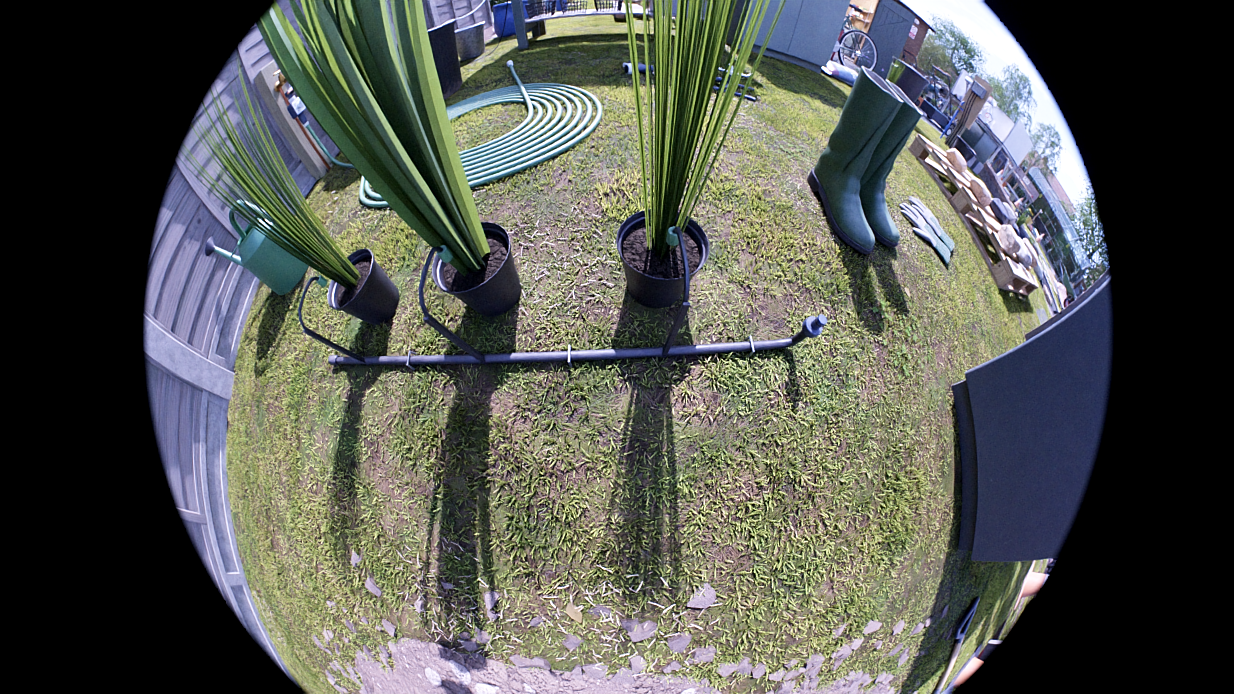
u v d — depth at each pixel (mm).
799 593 277
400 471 342
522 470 362
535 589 290
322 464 317
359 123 116
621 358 421
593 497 352
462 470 355
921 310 490
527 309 460
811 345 445
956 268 569
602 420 395
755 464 370
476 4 1733
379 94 125
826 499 342
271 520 211
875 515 321
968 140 1226
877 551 290
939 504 303
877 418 392
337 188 660
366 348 421
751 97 843
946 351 447
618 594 294
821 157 553
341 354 409
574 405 397
